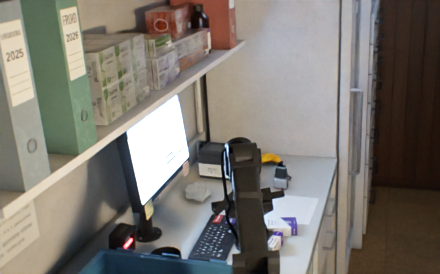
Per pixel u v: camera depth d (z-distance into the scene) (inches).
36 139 38.81
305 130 98.26
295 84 95.83
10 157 37.25
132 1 73.81
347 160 97.86
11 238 52.10
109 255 55.48
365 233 140.91
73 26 42.54
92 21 64.32
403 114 157.01
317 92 95.15
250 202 40.26
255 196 40.44
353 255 131.55
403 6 146.96
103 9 66.60
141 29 76.88
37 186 39.18
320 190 84.58
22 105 37.11
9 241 51.84
